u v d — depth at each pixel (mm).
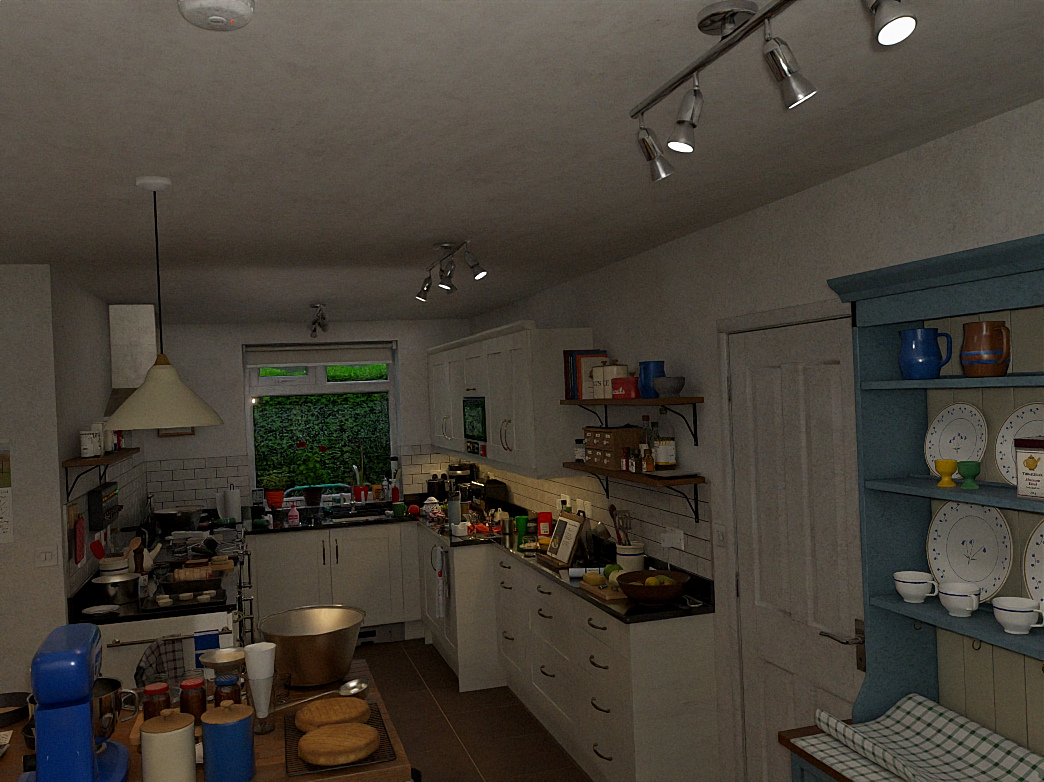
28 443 3594
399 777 2075
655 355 3906
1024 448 1819
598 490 4598
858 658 2585
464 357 5831
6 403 3572
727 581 3269
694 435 3583
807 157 2406
